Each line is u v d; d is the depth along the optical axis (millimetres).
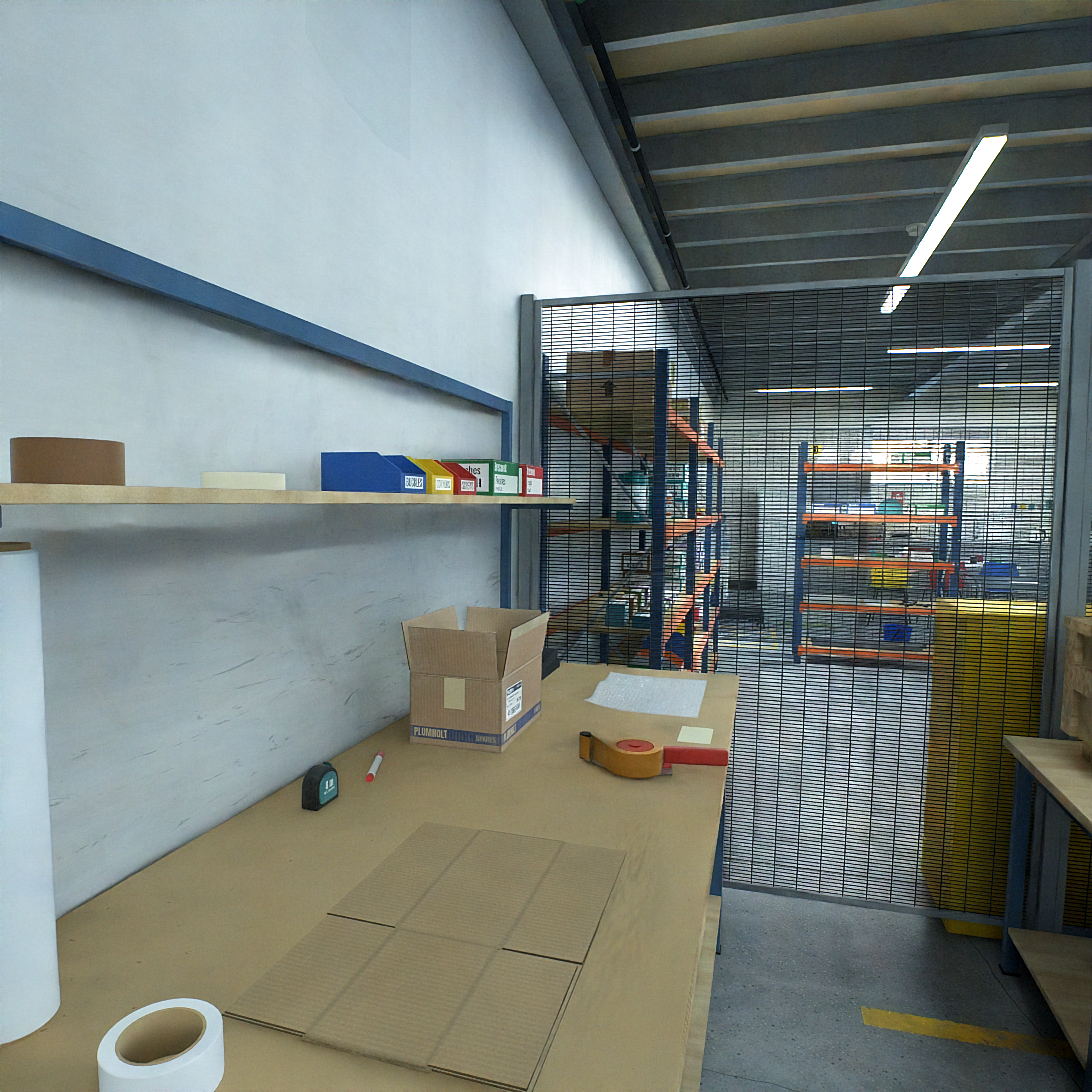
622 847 1168
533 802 1341
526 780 1447
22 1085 663
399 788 1397
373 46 1658
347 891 1024
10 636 695
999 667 2331
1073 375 2204
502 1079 679
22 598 705
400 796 1359
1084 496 2225
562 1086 681
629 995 812
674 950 896
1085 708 1964
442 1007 778
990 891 2421
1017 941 2144
